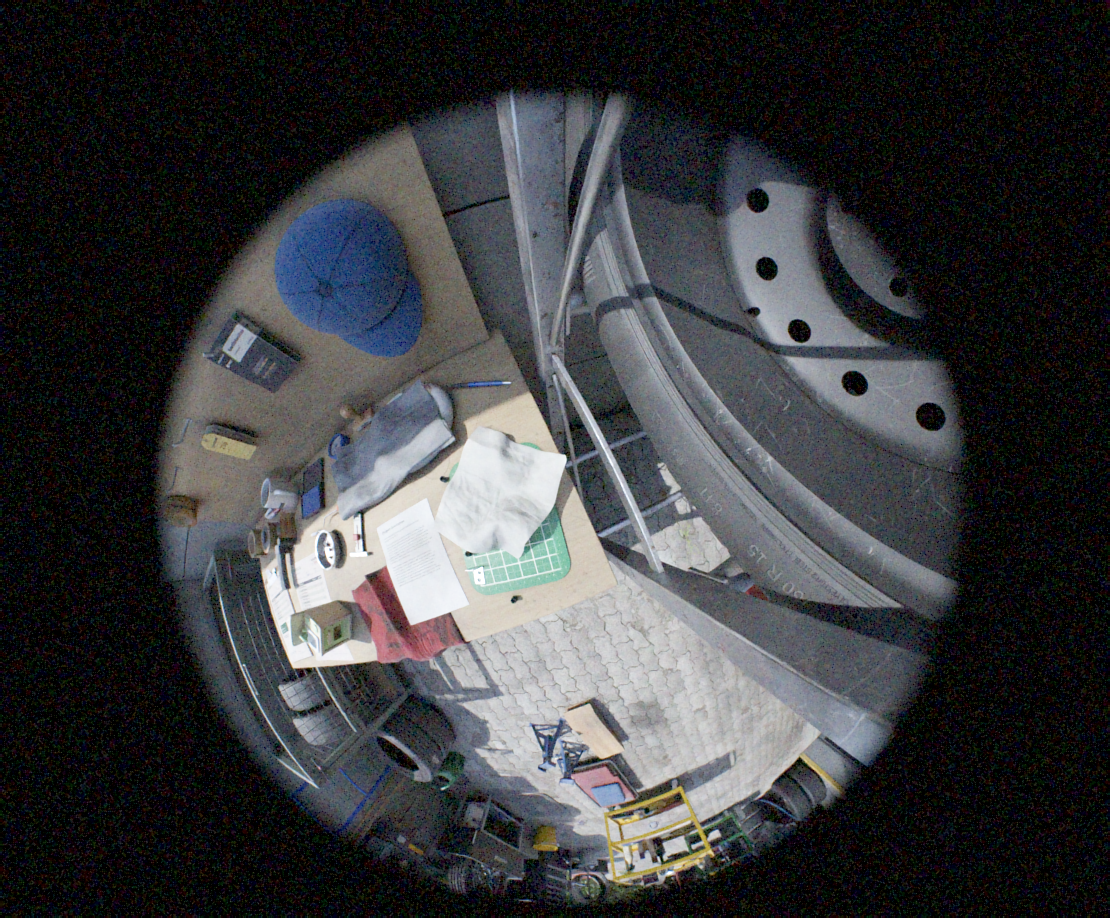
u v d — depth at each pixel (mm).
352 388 290
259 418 165
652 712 1011
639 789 865
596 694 1042
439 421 316
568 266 113
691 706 1005
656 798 720
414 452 317
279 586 302
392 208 76
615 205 79
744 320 122
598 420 1254
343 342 201
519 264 282
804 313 81
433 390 334
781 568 99
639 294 131
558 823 769
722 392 128
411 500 337
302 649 280
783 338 109
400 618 296
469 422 354
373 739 606
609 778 810
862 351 52
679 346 134
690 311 127
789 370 114
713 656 1059
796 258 55
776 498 101
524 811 812
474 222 170
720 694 1008
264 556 309
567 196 88
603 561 325
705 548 1153
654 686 1042
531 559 323
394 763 580
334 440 338
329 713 429
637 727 994
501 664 1071
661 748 950
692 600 156
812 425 96
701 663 1054
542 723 1008
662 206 74
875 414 58
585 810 818
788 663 53
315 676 499
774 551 105
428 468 344
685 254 104
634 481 1205
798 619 69
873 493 53
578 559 326
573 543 329
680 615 179
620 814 684
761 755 828
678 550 1154
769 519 110
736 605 117
